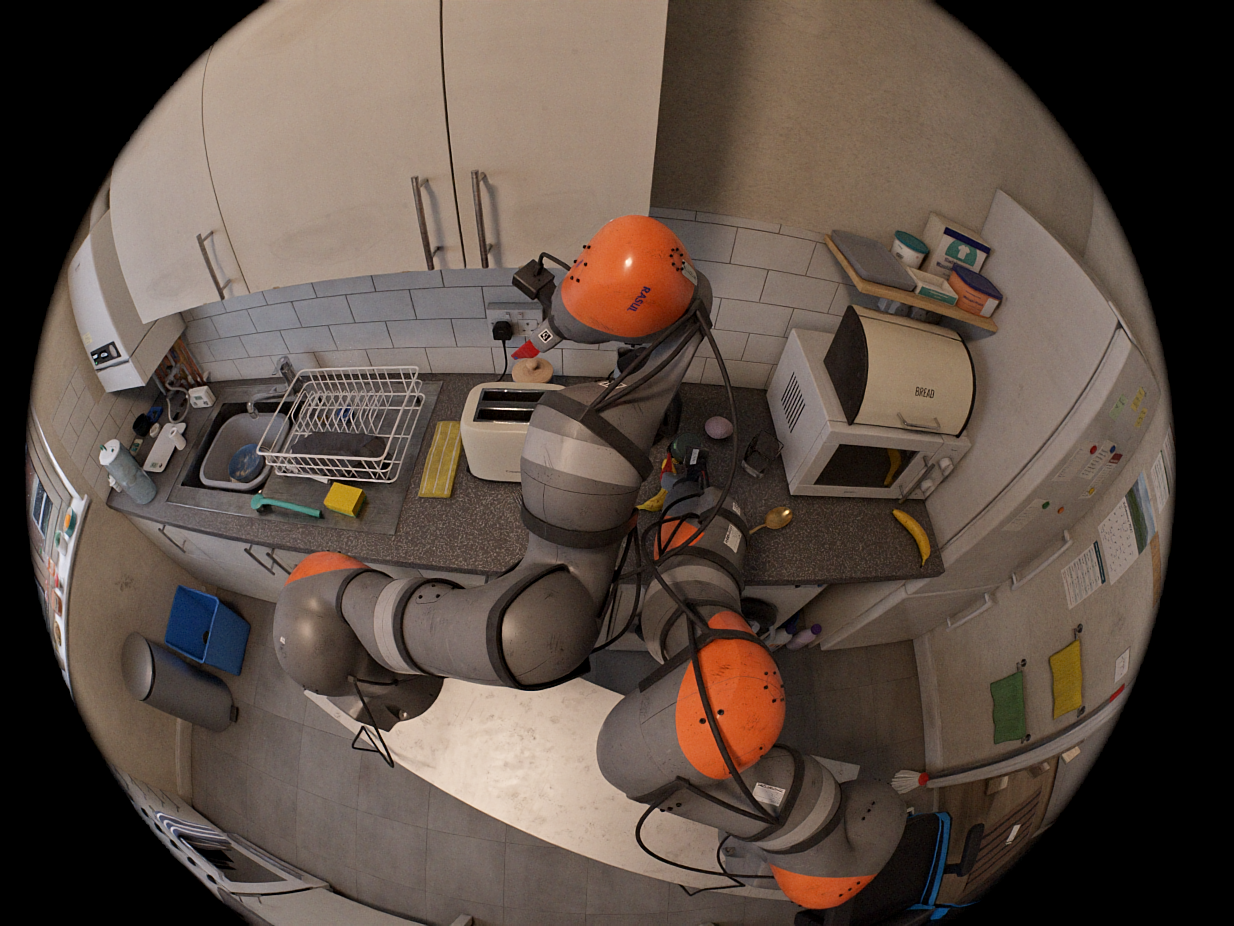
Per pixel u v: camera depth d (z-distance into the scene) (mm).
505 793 797
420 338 1227
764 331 1170
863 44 489
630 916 1097
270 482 1083
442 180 582
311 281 713
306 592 591
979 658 1274
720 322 1159
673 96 694
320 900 771
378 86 433
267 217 583
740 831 393
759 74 624
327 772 1345
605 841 742
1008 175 609
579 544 482
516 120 509
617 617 1375
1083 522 825
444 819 1309
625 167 571
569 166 572
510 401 1016
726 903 1114
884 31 431
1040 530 866
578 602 483
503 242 679
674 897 1149
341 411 1209
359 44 361
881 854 378
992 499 853
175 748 1088
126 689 877
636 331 471
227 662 1432
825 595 1679
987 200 704
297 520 1021
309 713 1483
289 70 356
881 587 1290
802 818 378
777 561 1017
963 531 968
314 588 595
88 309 595
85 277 486
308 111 437
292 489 1074
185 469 1089
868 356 838
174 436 1086
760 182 835
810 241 933
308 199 573
